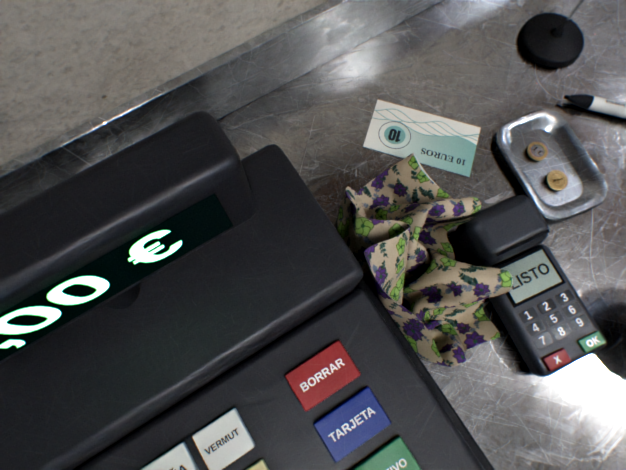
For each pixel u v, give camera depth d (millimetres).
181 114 431
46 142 382
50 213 137
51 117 361
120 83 372
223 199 160
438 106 483
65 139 378
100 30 318
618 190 455
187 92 408
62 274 139
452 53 504
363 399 249
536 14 521
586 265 431
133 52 351
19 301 139
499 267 400
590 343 379
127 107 388
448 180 457
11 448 212
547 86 492
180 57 385
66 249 134
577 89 491
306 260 241
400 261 335
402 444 242
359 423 245
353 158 463
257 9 387
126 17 321
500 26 515
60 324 174
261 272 238
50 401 218
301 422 249
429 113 480
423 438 247
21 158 372
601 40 511
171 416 249
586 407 393
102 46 330
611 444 384
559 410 392
